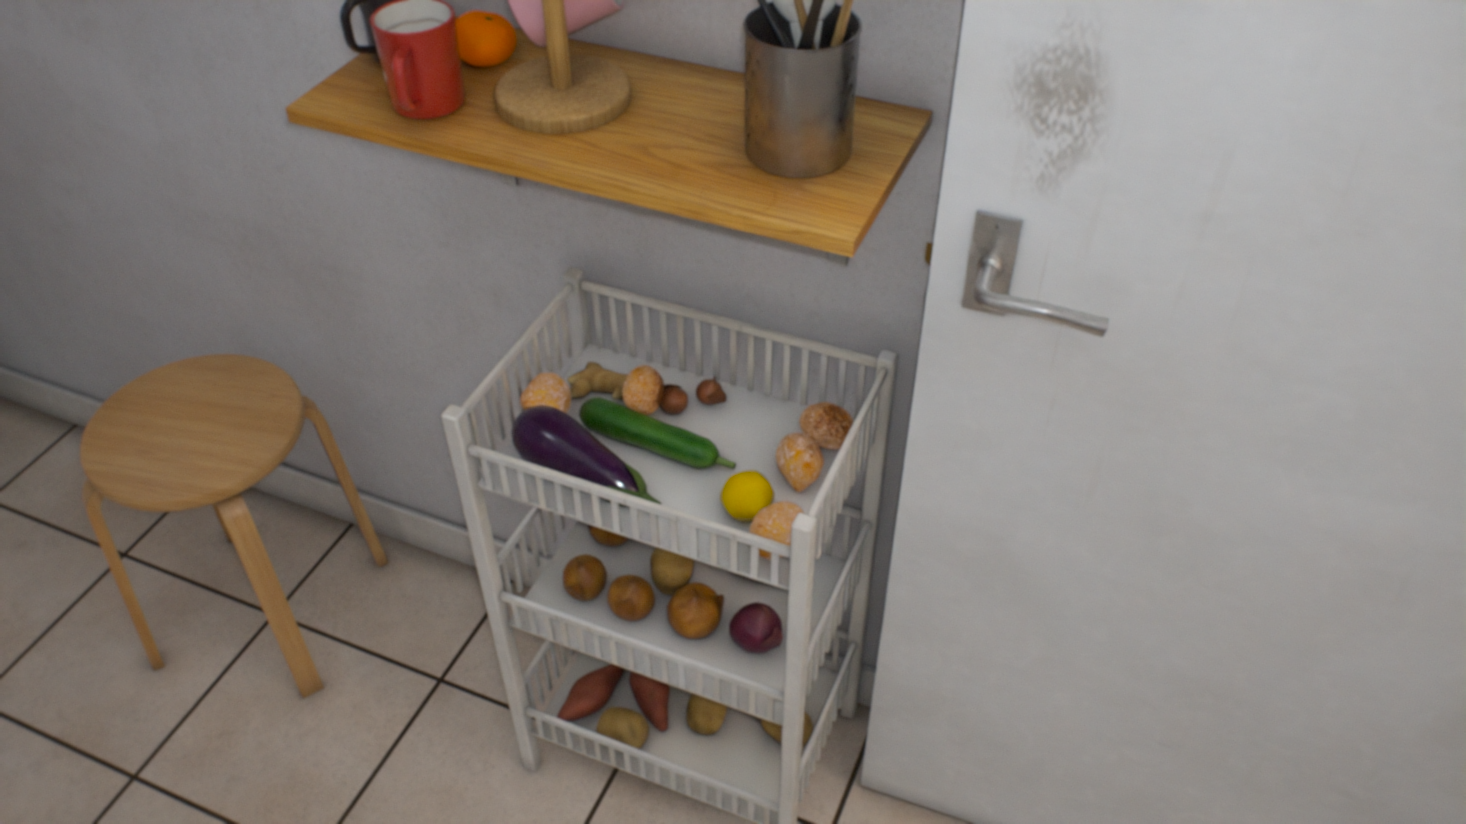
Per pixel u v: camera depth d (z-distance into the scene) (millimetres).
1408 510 1141
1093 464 1248
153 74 1668
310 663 1922
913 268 1363
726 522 1379
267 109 1621
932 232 1322
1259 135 961
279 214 1754
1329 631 1278
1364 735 1361
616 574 1668
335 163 1636
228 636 2045
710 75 1282
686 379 1558
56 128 1838
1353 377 1071
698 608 1559
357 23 1459
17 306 2240
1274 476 1174
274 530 2219
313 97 1253
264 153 1681
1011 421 1251
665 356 1565
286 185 1706
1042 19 965
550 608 1546
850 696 1880
